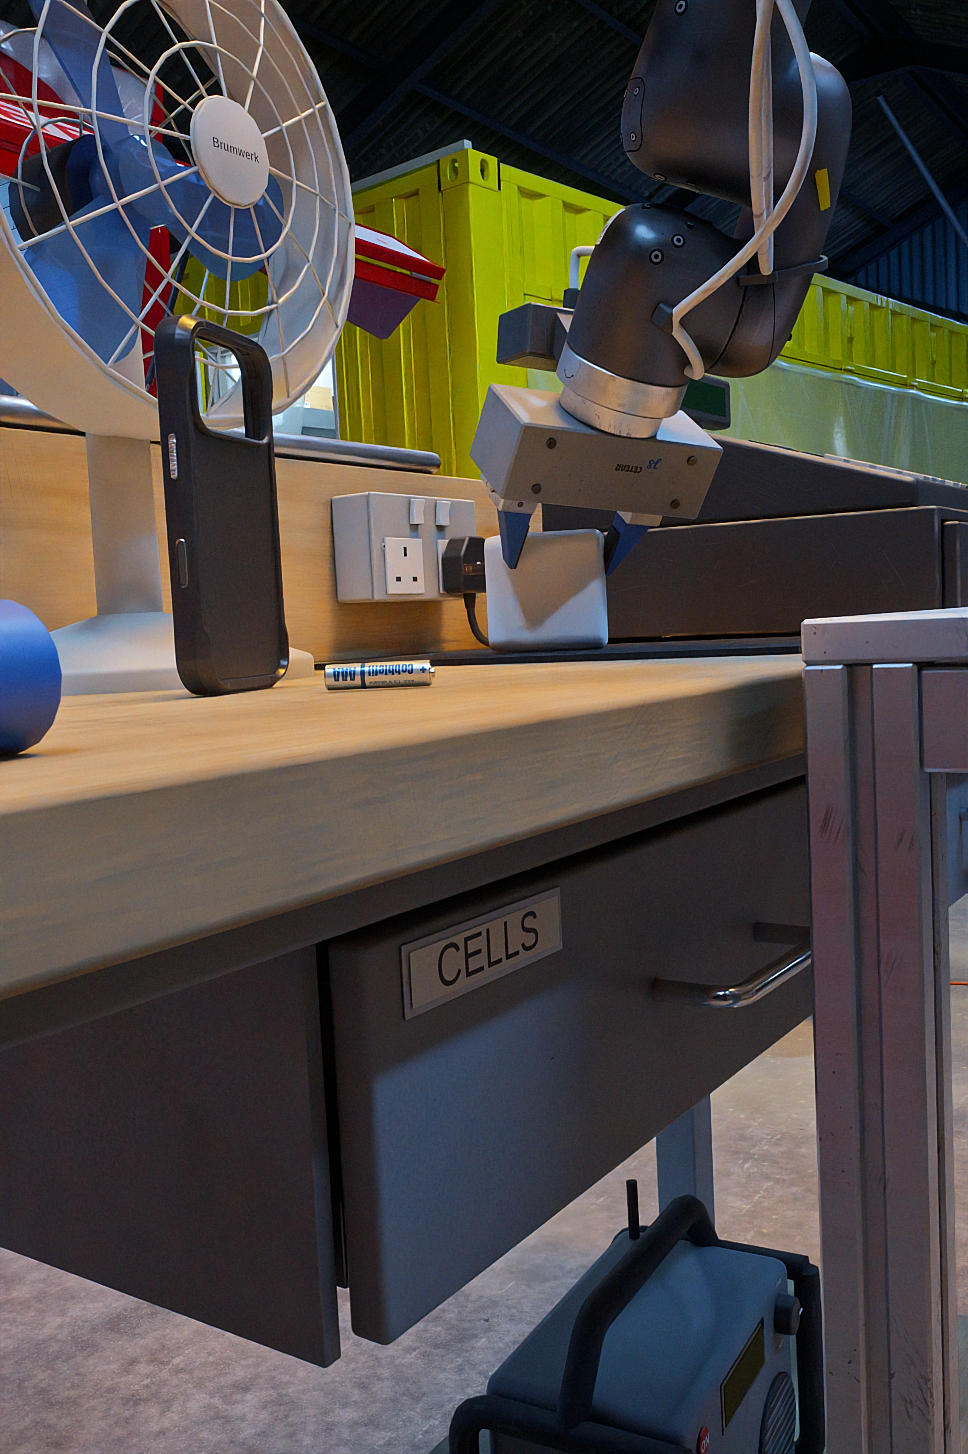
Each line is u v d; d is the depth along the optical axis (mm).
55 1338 1735
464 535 1128
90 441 704
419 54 9767
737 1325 966
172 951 330
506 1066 455
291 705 445
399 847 310
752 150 619
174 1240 437
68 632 684
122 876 241
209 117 633
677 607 1082
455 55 10385
